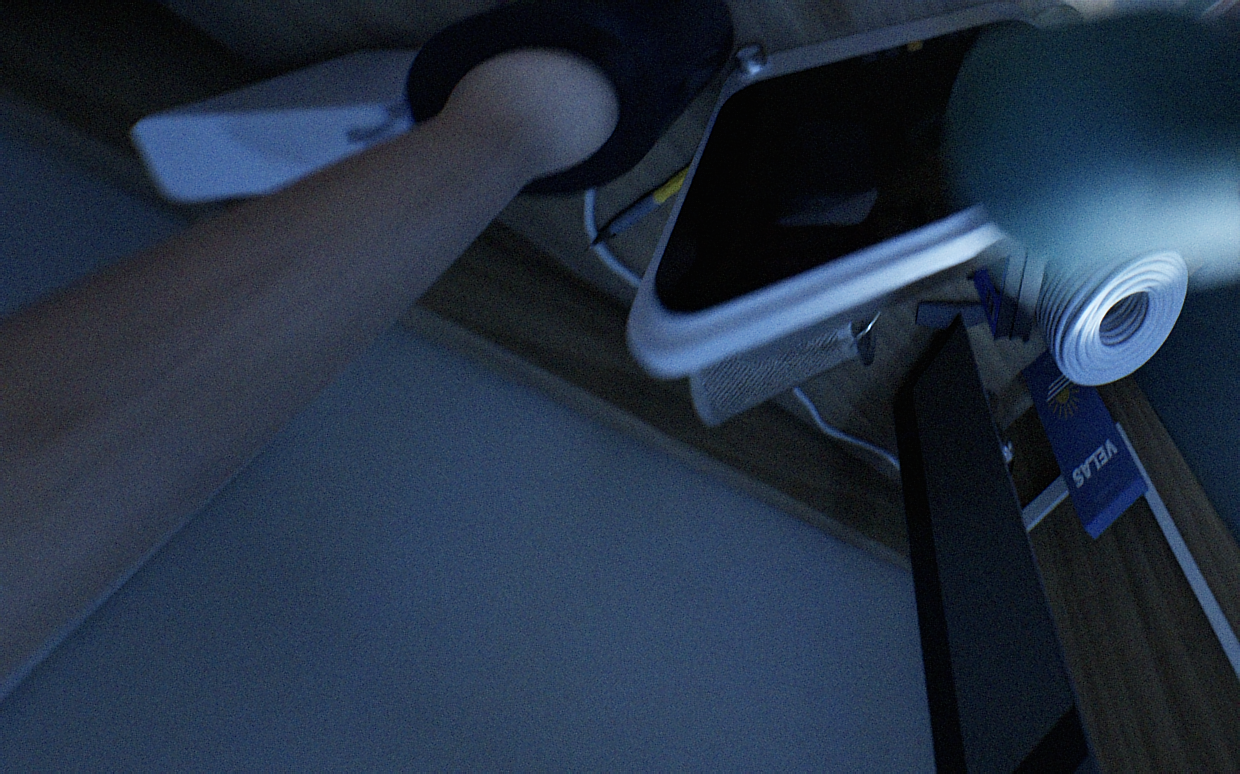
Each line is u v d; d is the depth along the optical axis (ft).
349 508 0.472
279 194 0.231
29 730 0.308
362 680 0.426
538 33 0.417
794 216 0.429
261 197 0.229
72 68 0.444
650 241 0.823
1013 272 0.889
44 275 0.396
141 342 0.165
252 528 0.419
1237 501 1.138
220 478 0.177
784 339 0.424
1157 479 1.161
